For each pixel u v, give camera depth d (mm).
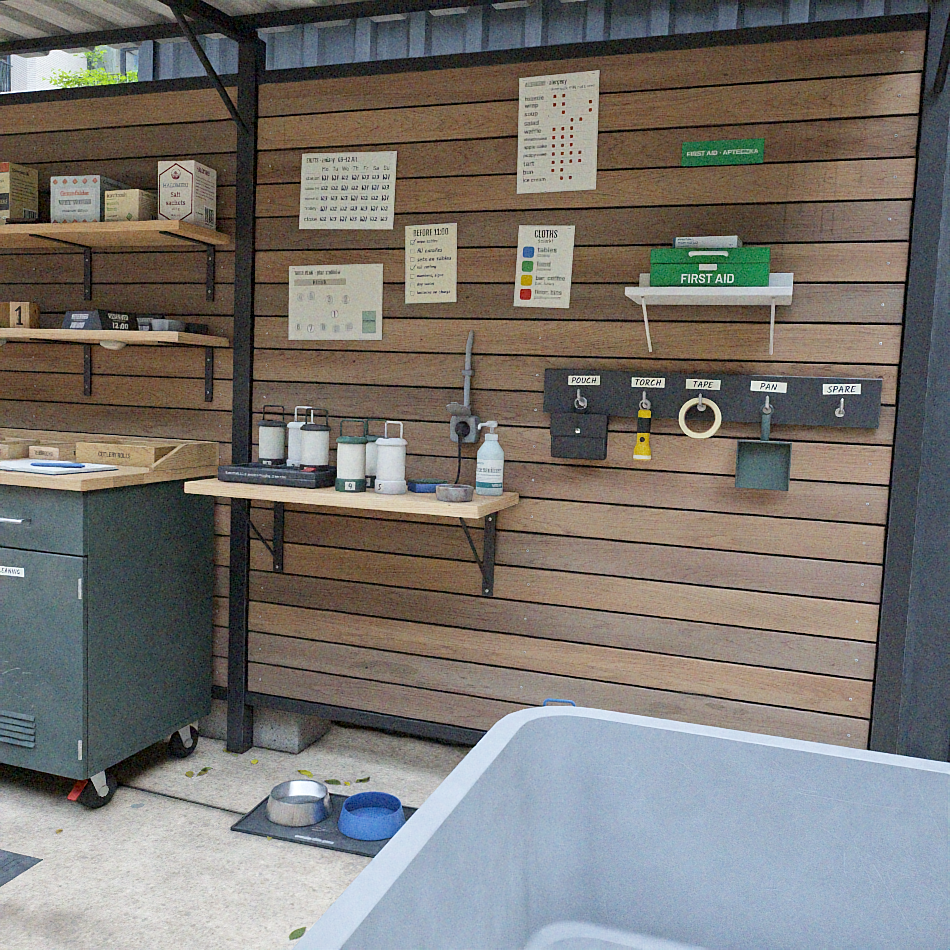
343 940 312
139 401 2889
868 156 2153
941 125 2087
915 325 2134
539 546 2487
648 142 2317
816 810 499
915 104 2111
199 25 2668
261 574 2787
